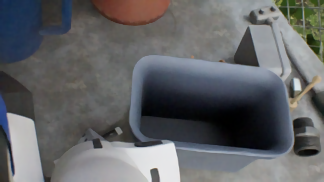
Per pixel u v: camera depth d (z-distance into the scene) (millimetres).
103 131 600
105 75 650
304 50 762
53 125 590
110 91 637
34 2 551
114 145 372
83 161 327
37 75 626
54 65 641
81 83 634
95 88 634
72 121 599
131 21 702
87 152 342
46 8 695
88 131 463
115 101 629
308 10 1103
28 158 267
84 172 279
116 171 274
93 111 613
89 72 647
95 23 699
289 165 632
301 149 613
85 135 462
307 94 710
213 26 749
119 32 699
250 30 634
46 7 696
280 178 617
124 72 660
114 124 609
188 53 705
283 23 788
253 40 624
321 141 666
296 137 624
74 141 584
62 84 627
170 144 395
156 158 386
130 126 456
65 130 589
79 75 641
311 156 648
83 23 694
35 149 280
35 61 638
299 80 708
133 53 683
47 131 583
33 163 273
